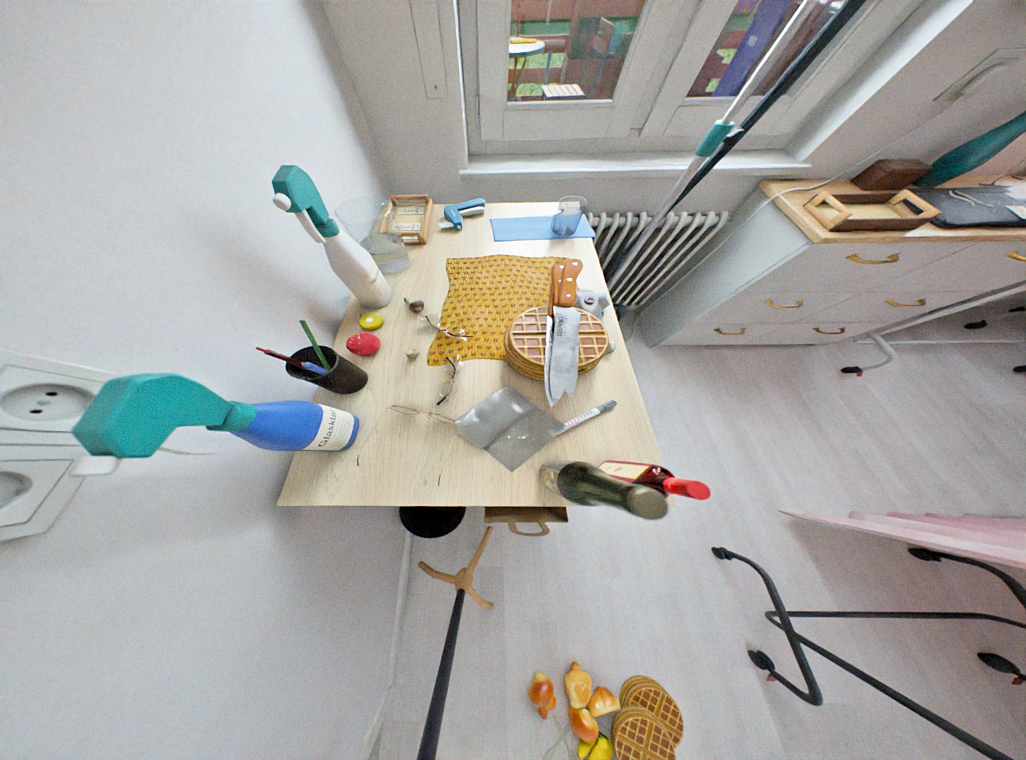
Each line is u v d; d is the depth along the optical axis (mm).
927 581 882
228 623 302
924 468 1056
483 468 371
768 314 1014
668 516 989
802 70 397
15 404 166
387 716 755
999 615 837
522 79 2523
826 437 1124
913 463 1066
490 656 812
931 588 873
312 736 440
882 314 1015
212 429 220
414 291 548
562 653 812
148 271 234
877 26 556
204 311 279
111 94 212
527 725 742
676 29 569
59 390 184
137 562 225
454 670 798
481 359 462
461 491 357
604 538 958
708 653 806
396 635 802
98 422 151
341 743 524
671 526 973
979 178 763
